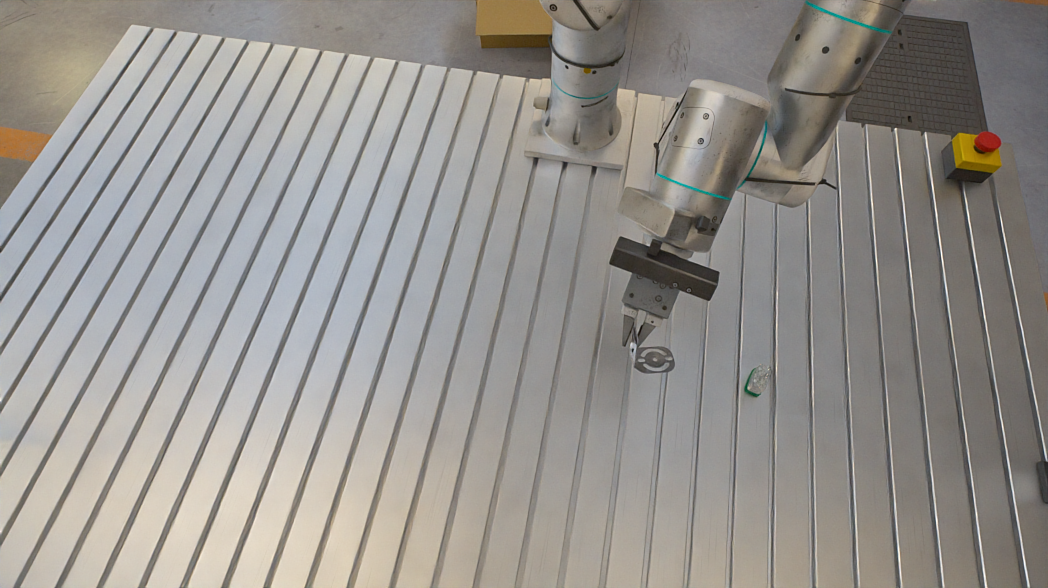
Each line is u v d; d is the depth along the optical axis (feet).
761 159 2.414
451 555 2.664
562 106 3.419
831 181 3.572
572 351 3.097
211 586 2.616
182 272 3.362
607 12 2.510
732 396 2.982
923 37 7.419
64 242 3.421
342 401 2.986
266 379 3.052
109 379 3.048
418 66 4.028
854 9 2.048
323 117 3.831
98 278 3.313
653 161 3.699
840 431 2.899
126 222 3.479
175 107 3.879
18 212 3.517
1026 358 3.066
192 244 3.410
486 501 2.766
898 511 2.733
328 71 4.014
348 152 3.700
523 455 2.860
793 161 2.392
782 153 2.394
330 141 3.741
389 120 3.815
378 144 3.727
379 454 2.867
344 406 2.975
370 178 3.609
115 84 4.003
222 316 3.203
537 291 3.299
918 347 3.094
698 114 2.135
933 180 3.569
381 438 2.901
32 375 3.061
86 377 3.054
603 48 2.986
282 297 3.251
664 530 2.704
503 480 2.808
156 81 3.985
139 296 3.261
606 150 3.622
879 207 3.485
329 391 3.010
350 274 3.312
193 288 3.280
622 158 3.594
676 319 3.174
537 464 2.843
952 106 6.918
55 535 2.715
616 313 3.192
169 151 3.715
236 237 3.427
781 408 2.953
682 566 2.637
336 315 3.200
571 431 2.910
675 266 2.140
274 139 3.752
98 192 3.582
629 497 2.769
